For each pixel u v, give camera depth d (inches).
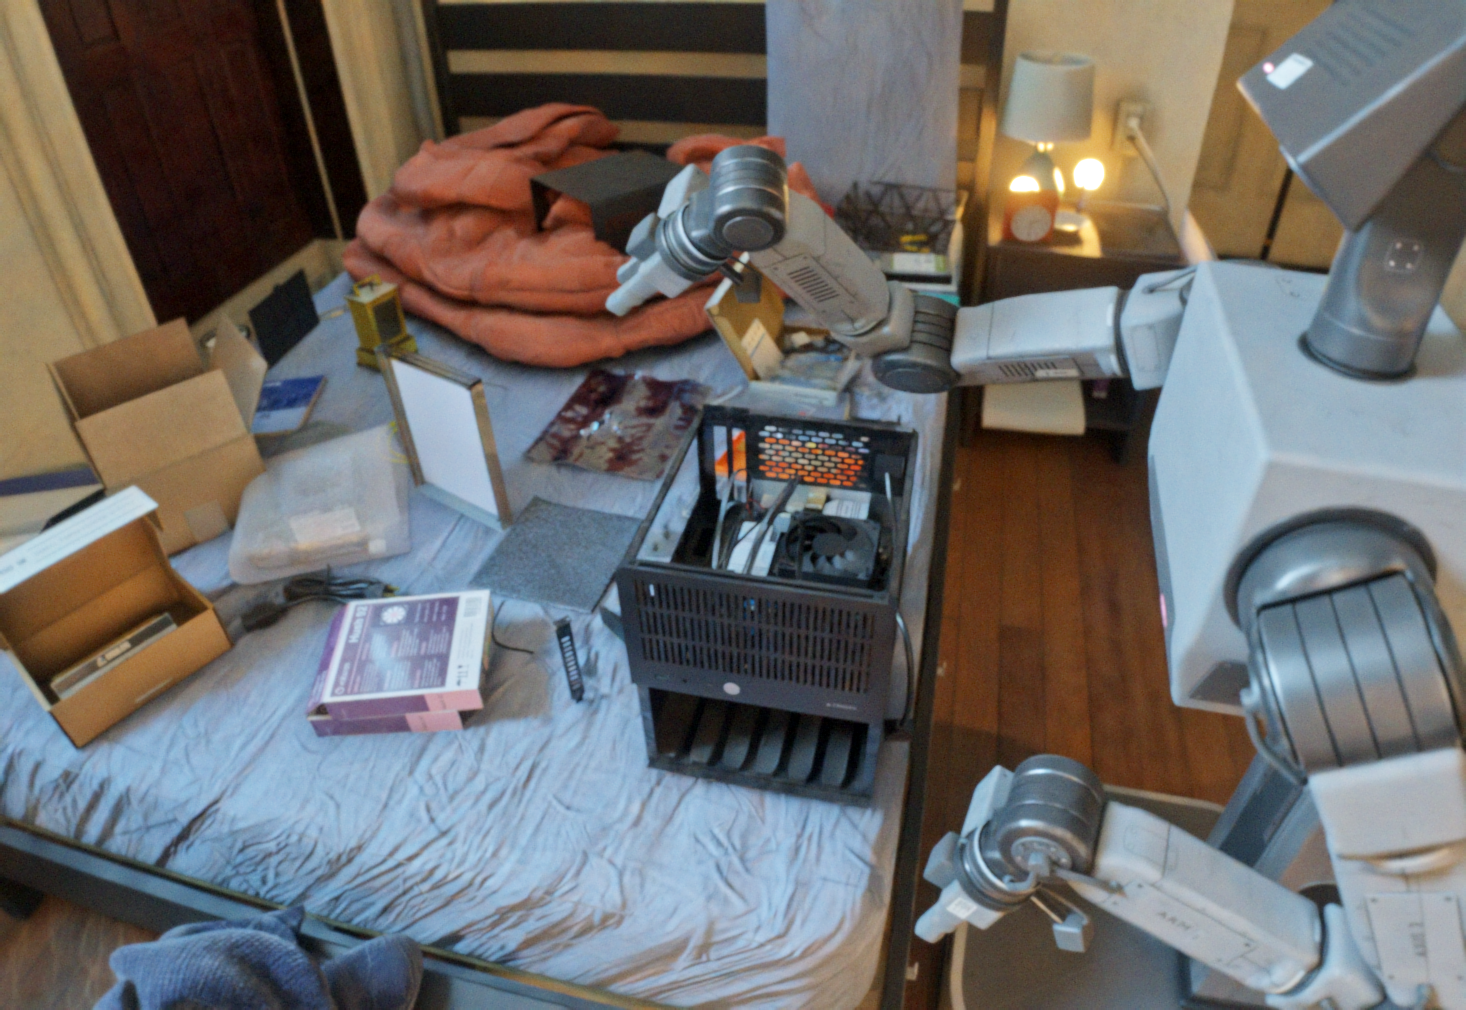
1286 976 23.66
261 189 88.00
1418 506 19.71
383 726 38.60
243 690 40.84
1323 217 124.27
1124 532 82.35
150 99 72.41
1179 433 28.18
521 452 55.67
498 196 68.73
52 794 40.28
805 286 34.20
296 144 90.80
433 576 46.93
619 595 30.67
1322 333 22.97
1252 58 114.90
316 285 98.32
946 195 82.14
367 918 39.58
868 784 34.90
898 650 42.72
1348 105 17.58
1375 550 19.36
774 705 32.50
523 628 43.96
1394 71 16.93
